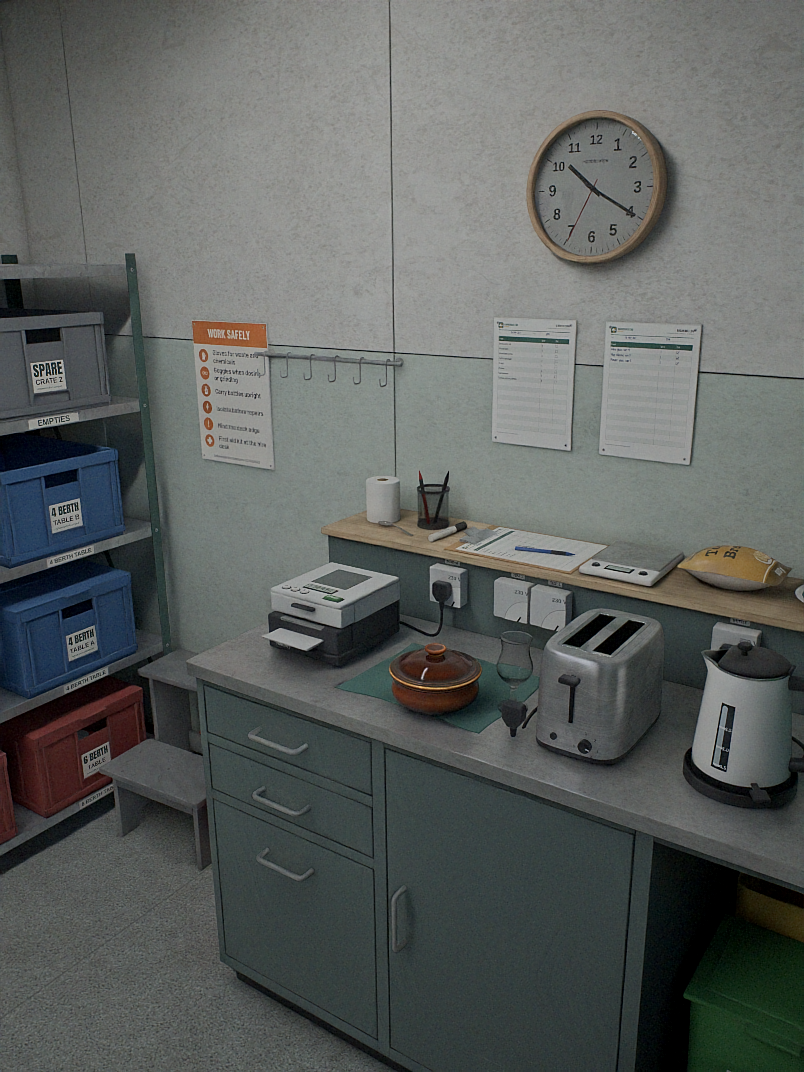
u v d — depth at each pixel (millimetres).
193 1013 2206
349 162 2281
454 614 2147
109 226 2829
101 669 2845
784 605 1766
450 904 1750
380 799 1786
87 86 2731
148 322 2838
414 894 1799
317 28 2237
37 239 3040
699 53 1772
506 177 2058
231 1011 2211
